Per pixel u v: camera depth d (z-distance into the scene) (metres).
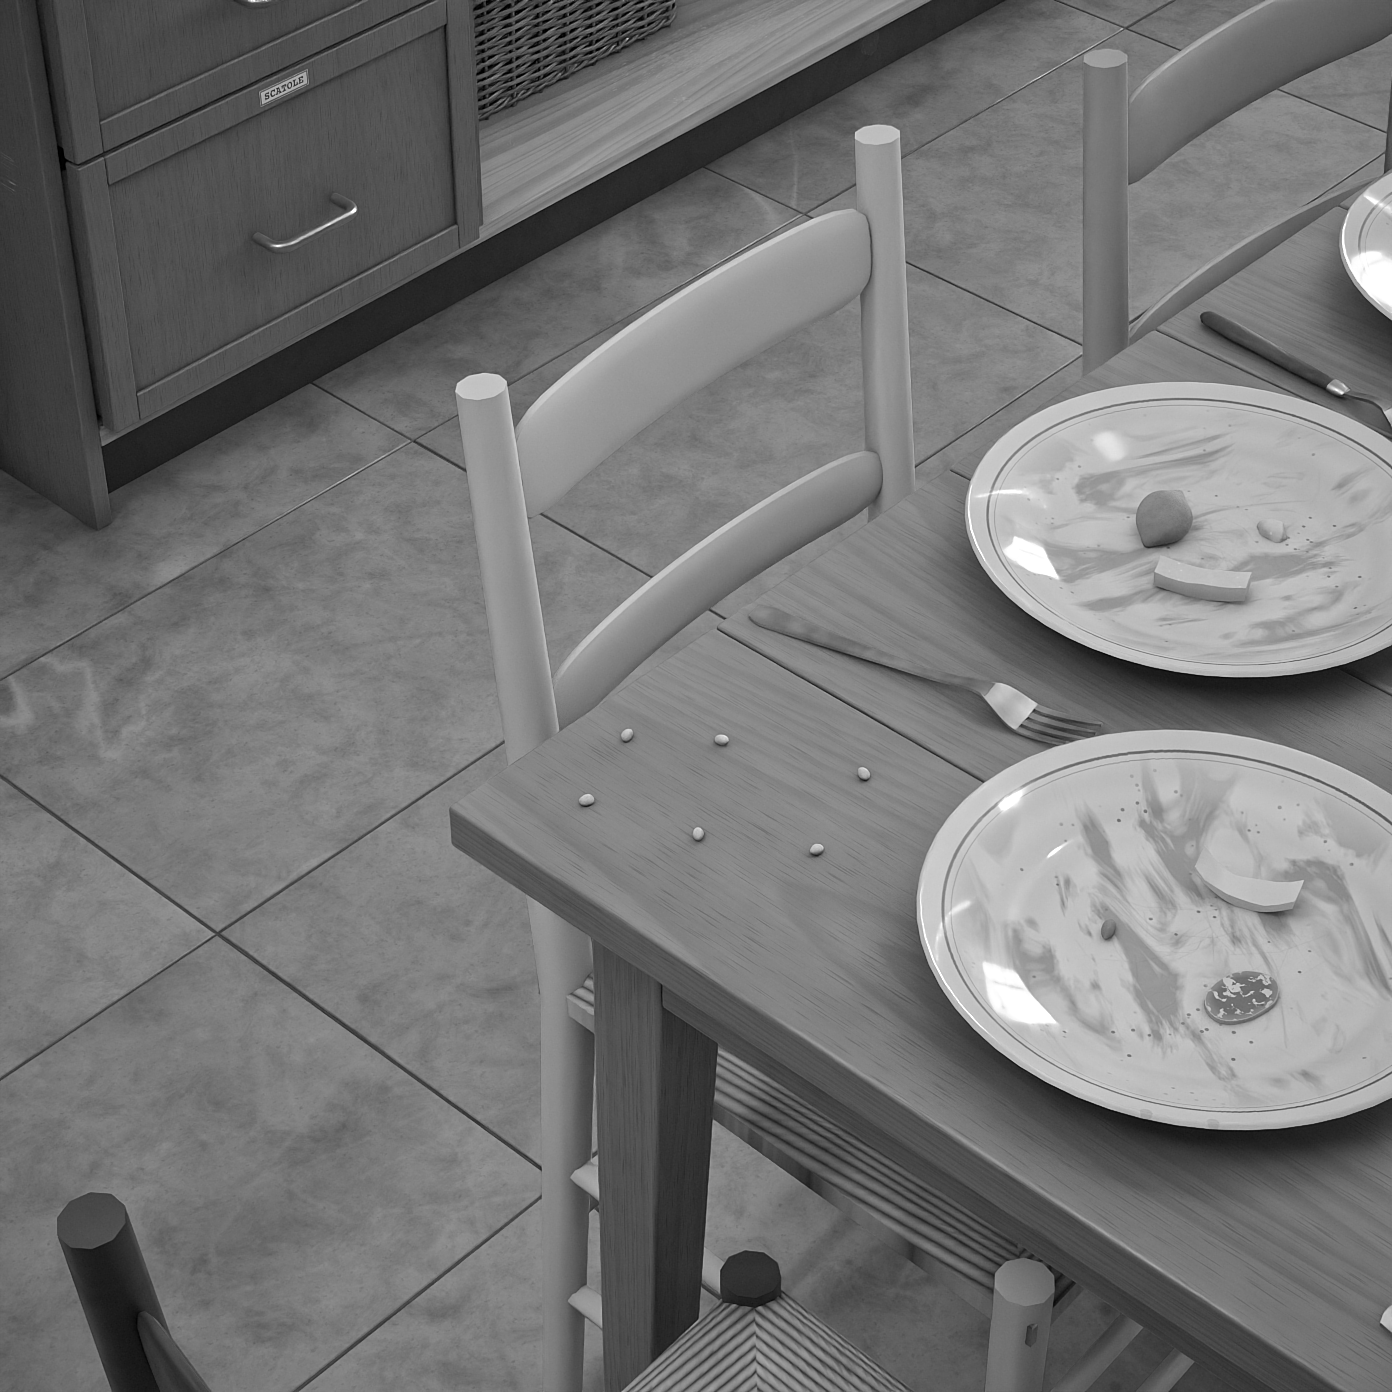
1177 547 1.713
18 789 2.715
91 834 2.669
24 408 2.983
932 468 3.087
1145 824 1.537
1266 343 1.868
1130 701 1.622
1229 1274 1.328
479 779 2.724
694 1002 1.485
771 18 3.582
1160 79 1.991
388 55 2.989
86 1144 2.395
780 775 1.576
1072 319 3.296
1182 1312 1.332
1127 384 1.849
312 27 2.888
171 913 2.594
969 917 1.472
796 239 1.840
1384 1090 1.375
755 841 1.538
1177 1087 1.392
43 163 2.743
